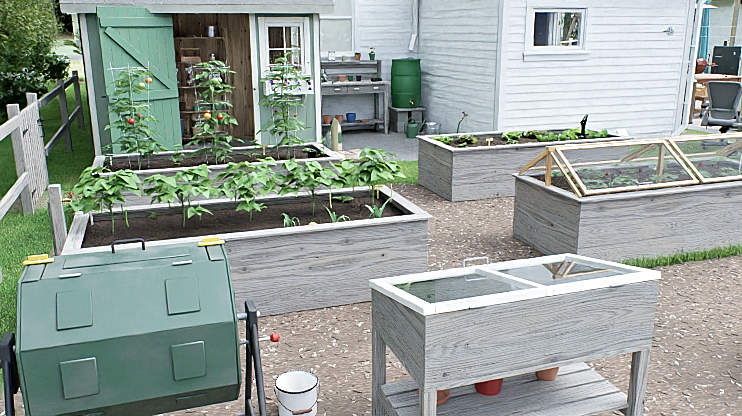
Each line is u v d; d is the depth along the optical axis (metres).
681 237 5.061
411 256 4.319
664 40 9.624
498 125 9.053
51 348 1.914
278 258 4.016
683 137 5.353
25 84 12.167
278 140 8.418
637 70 9.593
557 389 2.824
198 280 2.123
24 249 5.314
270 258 3.998
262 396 2.308
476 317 2.300
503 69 8.862
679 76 9.881
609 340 2.534
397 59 10.920
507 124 9.106
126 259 2.166
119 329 1.985
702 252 5.078
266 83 7.964
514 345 2.387
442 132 10.837
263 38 8.016
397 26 11.277
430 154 7.122
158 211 4.555
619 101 9.628
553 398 2.746
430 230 5.804
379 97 11.489
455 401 2.727
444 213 6.313
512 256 5.138
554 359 2.467
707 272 4.778
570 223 4.808
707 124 9.344
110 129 7.273
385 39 11.267
